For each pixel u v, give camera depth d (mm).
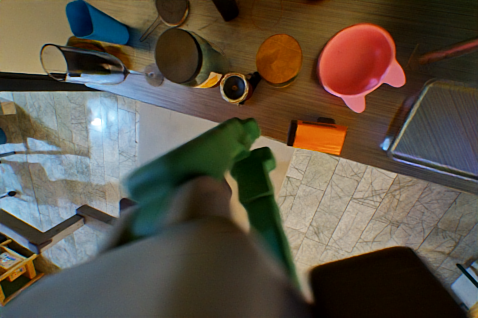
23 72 531
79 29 383
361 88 337
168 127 548
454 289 1210
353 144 398
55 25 569
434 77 331
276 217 99
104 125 1559
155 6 413
